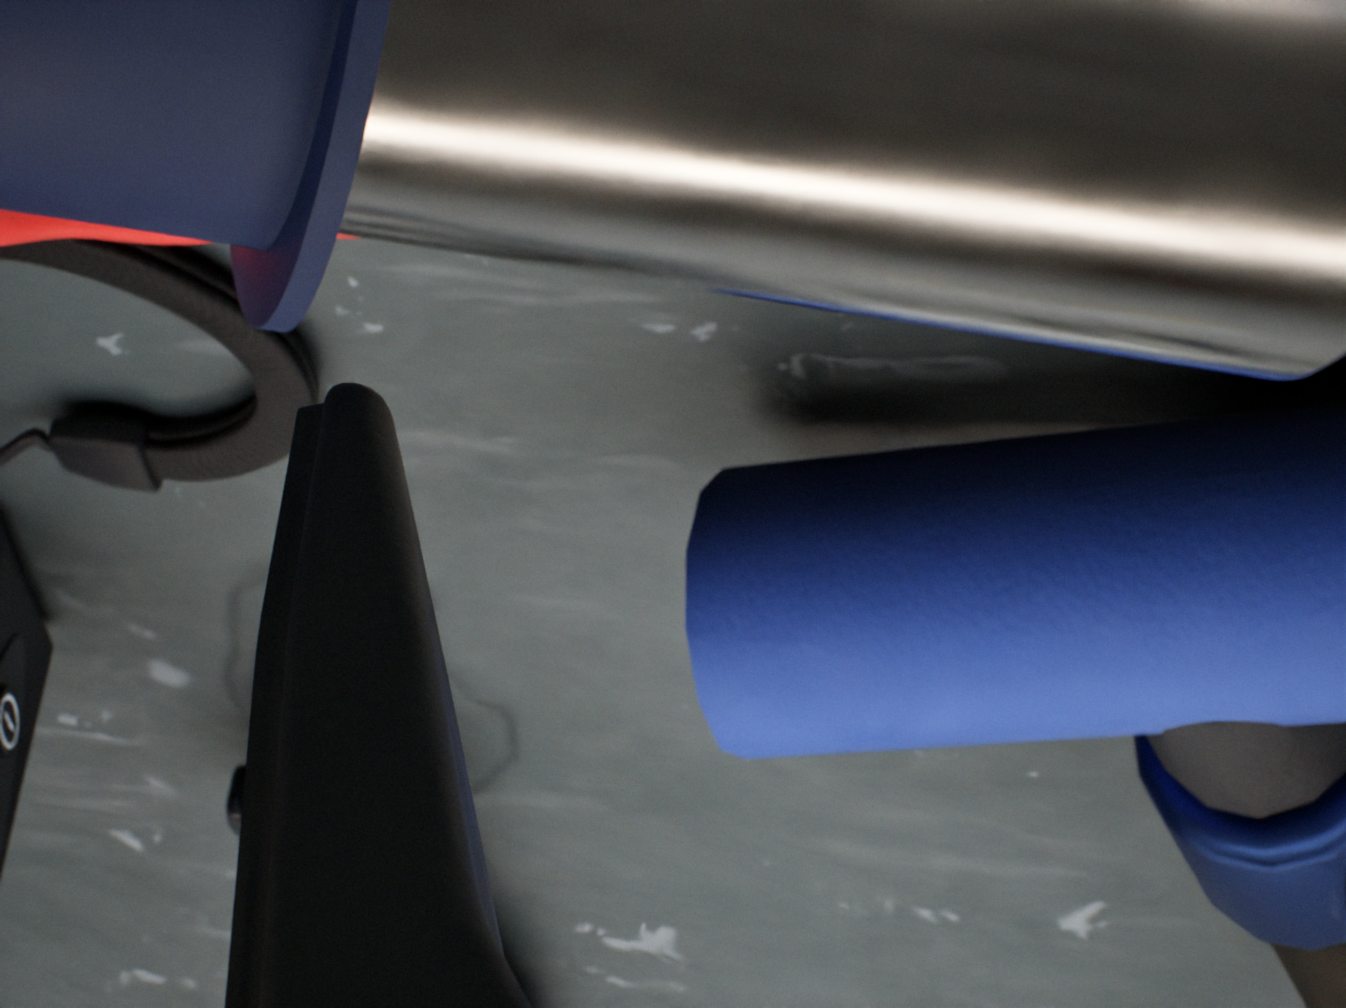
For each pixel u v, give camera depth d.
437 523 0.364
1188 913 0.425
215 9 0.158
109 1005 0.565
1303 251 0.181
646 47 0.165
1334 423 0.289
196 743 0.442
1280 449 0.289
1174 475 0.292
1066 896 0.428
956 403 0.317
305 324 0.329
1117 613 0.291
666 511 0.350
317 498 0.101
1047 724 0.301
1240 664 0.288
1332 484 0.284
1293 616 0.285
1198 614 0.288
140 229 0.176
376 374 0.335
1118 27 0.170
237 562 0.385
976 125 0.171
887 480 0.306
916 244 0.178
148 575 0.394
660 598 0.371
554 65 0.165
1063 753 0.387
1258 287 0.183
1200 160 0.175
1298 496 0.285
